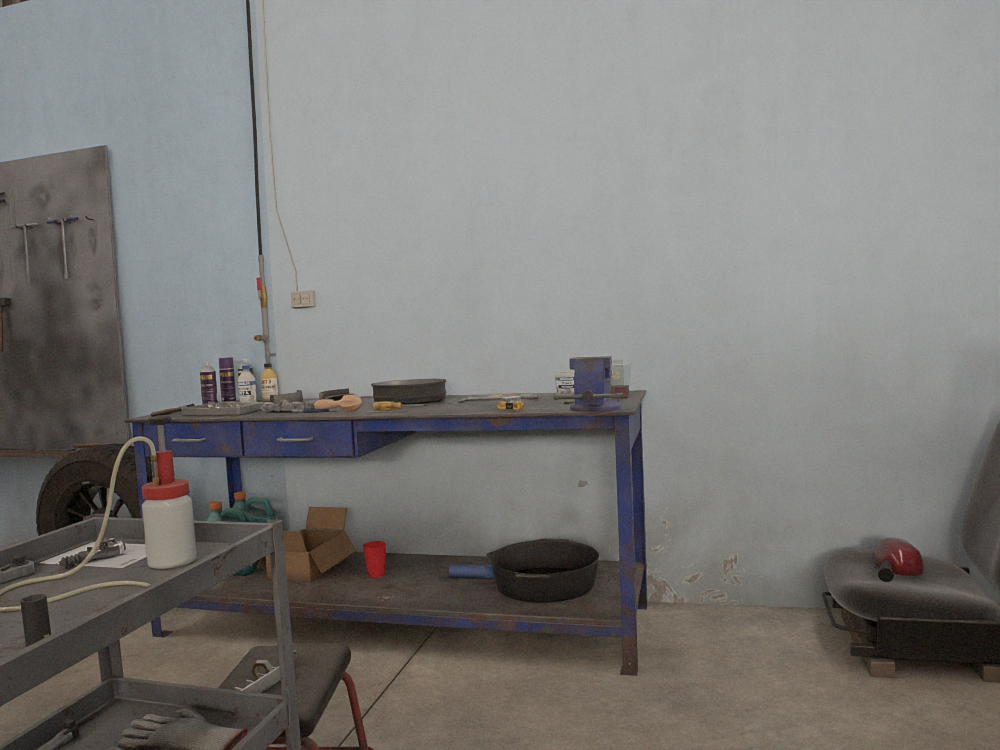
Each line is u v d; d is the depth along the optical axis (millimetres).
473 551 3134
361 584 2816
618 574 2783
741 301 2770
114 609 922
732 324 2786
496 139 2963
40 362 3616
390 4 3032
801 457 2759
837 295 2680
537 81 2901
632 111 2816
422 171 3055
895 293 2628
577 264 2920
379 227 3125
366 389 3202
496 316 3024
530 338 2994
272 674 1604
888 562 2353
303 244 3224
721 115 2733
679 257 2816
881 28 2566
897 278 2622
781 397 2761
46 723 1268
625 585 2328
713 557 2875
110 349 3496
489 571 2792
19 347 3644
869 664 2251
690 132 2767
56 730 1288
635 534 2915
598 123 2853
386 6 3037
